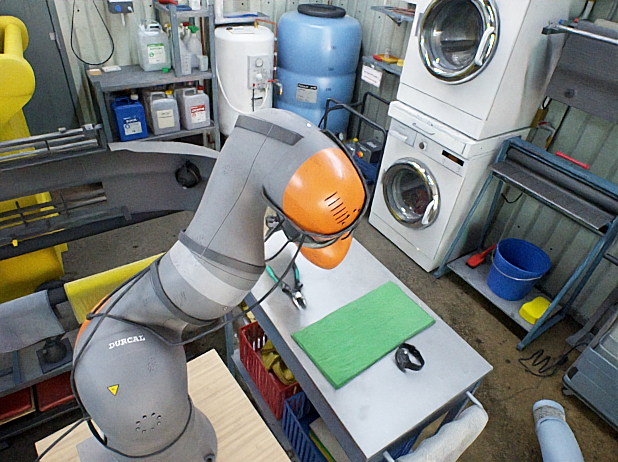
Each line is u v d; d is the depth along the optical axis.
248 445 0.904
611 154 1.944
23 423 1.550
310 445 1.271
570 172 1.858
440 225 2.347
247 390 1.846
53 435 0.883
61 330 1.400
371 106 3.325
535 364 2.059
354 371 1.007
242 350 1.653
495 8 1.721
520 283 2.159
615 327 1.635
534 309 2.149
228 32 2.721
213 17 2.549
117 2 2.458
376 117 3.330
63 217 1.578
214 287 0.558
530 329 2.112
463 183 2.148
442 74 1.990
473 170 2.127
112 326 0.604
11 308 1.261
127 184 1.643
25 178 1.422
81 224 1.618
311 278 1.266
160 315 0.622
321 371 1.003
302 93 3.061
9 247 1.484
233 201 0.564
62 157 1.388
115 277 1.411
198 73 2.749
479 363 1.059
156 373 0.581
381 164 2.636
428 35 2.018
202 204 0.579
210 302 0.566
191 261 0.556
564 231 2.253
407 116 2.264
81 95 2.745
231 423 0.940
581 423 1.823
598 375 1.728
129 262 2.442
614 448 1.735
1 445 1.520
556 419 1.669
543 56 1.878
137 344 0.590
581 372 1.794
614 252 2.059
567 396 1.932
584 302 2.265
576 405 1.895
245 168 0.554
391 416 0.927
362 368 1.016
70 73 2.630
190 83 2.979
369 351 1.058
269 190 0.545
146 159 1.608
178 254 0.571
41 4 2.343
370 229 2.890
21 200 1.722
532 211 2.386
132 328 0.608
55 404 1.611
